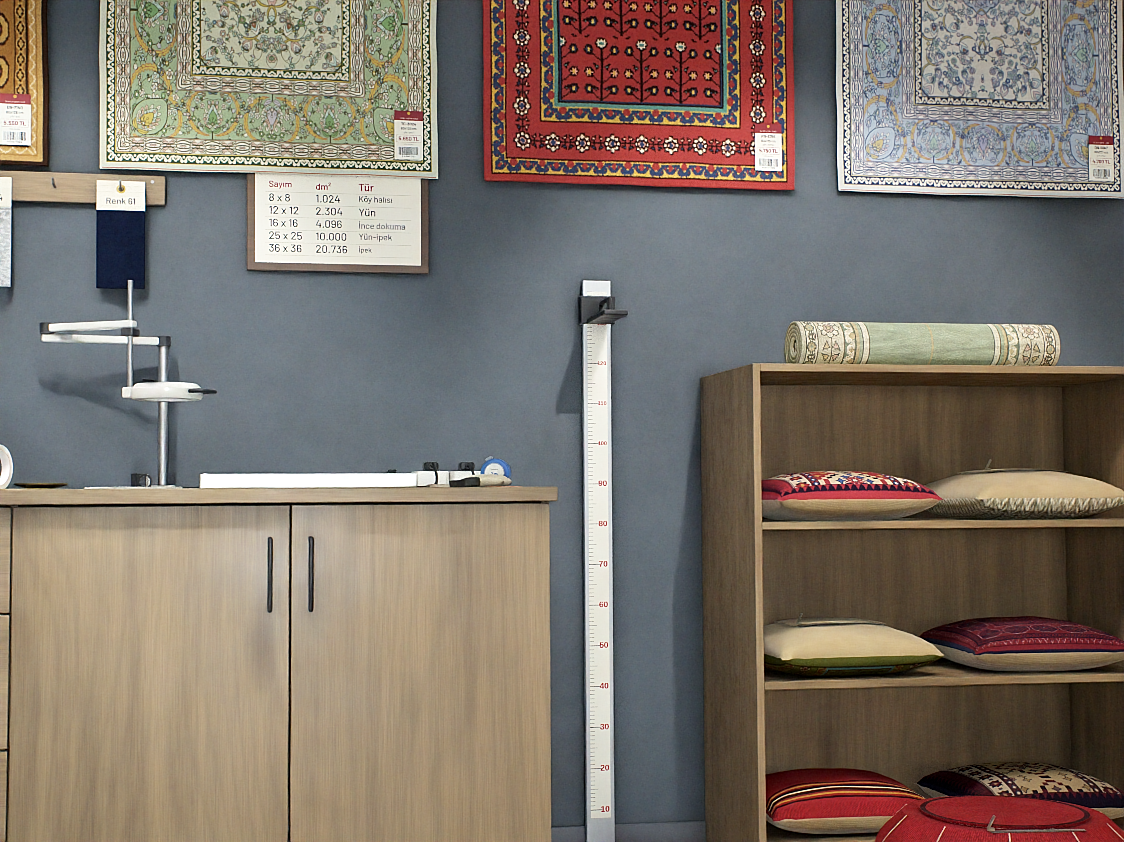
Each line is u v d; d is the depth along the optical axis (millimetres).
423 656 3299
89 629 3182
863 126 4225
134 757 3186
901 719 4171
